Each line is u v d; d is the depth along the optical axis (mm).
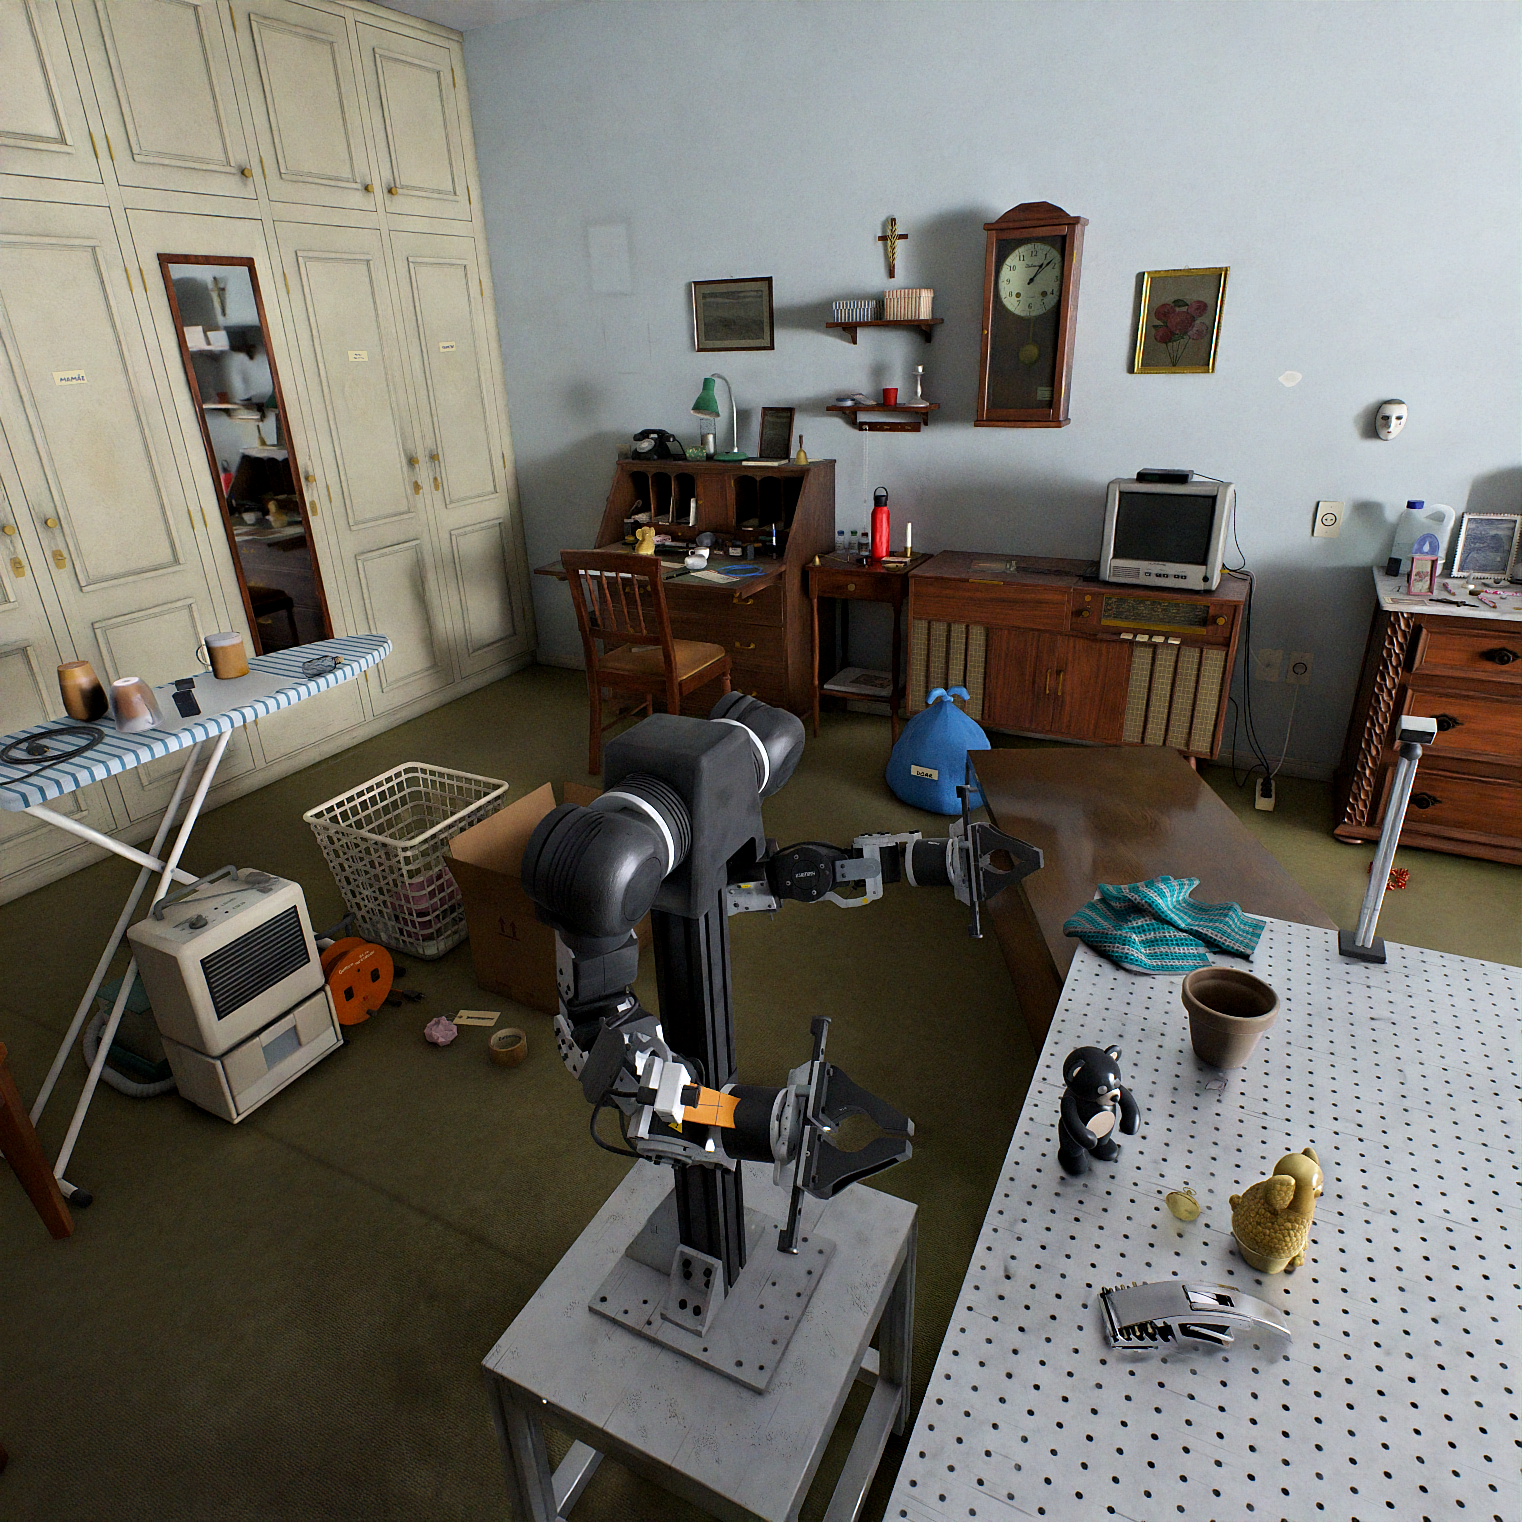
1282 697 3584
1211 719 3307
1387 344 3066
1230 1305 921
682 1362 1173
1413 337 3030
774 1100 755
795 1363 1167
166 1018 2122
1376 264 3007
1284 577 3437
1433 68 2789
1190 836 2369
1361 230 2994
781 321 3939
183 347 3300
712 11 3630
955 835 1135
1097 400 3508
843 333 3841
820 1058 785
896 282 3679
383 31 3796
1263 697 3614
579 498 4720
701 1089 761
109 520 3185
